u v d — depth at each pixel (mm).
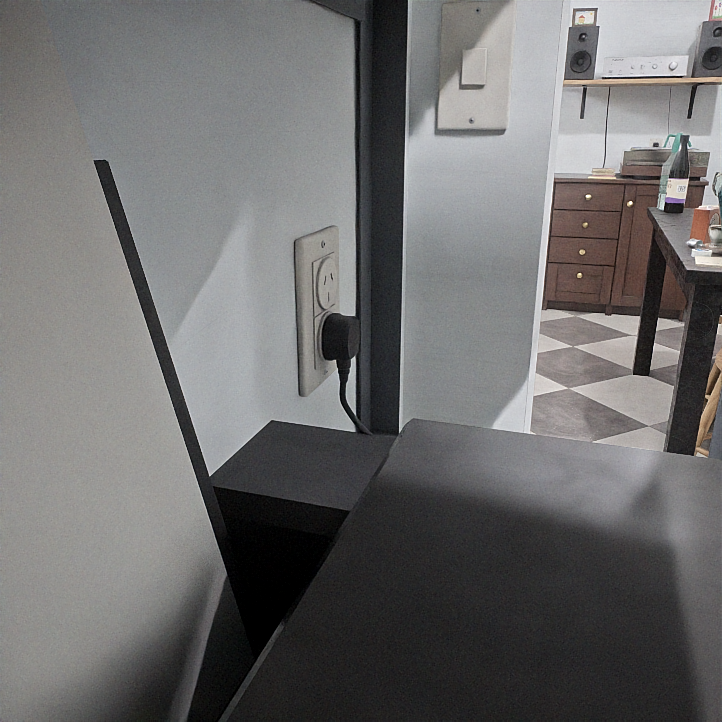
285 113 434
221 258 376
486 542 227
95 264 215
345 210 562
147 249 311
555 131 761
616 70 3622
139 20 289
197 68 334
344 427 621
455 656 179
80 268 209
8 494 175
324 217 518
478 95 686
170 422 240
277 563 278
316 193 498
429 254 763
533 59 667
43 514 185
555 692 168
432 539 229
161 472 232
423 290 779
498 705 164
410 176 742
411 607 197
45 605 182
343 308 583
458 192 731
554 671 174
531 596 202
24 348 186
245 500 279
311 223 494
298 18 438
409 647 182
